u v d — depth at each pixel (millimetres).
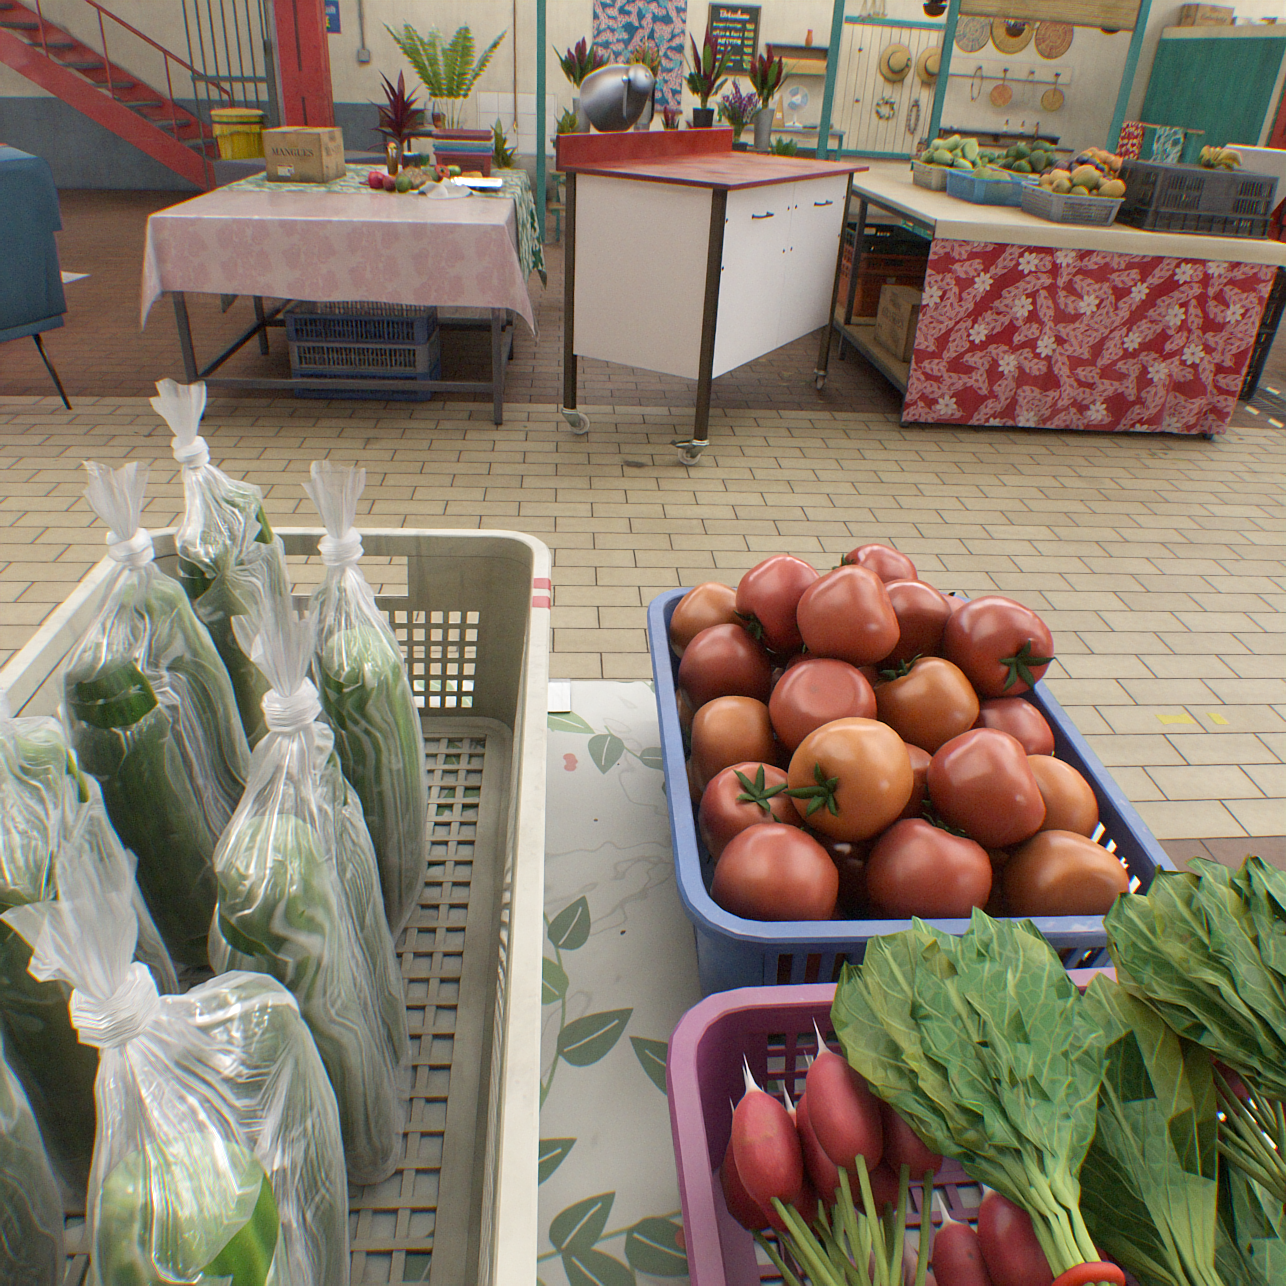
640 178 3273
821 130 7725
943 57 7503
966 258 3872
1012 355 4086
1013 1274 313
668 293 3471
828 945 437
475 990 516
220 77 8612
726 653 606
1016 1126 271
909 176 5464
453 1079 470
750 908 453
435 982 520
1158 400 4223
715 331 3465
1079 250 3881
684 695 625
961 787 482
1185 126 9735
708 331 3443
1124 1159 300
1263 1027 299
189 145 9191
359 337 4084
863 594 558
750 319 3718
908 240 5084
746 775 522
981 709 578
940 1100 283
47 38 9344
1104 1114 309
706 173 3417
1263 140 8702
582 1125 456
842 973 332
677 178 3209
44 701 515
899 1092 293
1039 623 574
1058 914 468
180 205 3700
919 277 5200
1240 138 8910
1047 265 3905
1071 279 3942
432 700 752
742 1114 316
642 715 749
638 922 568
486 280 3680
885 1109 311
